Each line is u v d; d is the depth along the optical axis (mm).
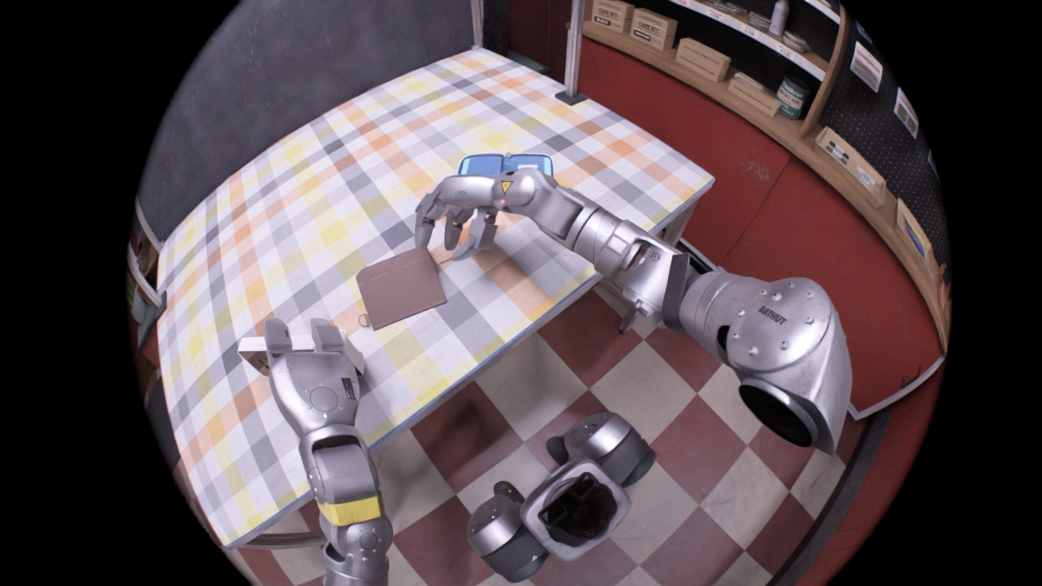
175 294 509
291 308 505
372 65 822
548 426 1176
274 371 250
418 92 842
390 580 857
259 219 611
